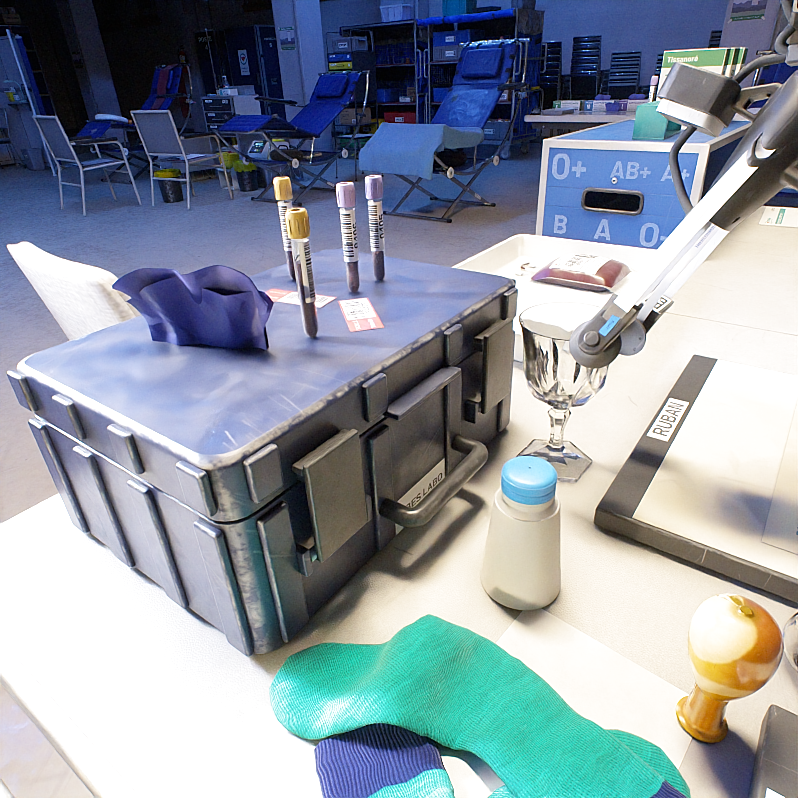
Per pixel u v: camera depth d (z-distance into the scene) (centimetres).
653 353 78.7
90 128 692.3
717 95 38.2
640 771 31.0
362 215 503.2
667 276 46.8
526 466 39.8
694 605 42.3
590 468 57.0
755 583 43.0
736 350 78.4
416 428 47.4
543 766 31.5
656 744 33.8
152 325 45.8
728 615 29.8
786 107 36.1
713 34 669.1
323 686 37.1
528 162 733.4
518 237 116.7
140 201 582.8
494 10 682.4
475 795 31.9
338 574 43.7
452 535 49.7
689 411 61.4
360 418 40.4
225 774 33.4
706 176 146.1
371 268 61.4
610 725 34.9
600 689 36.9
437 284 55.9
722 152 141.8
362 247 411.1
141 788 32.9
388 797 31.2
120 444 35.8
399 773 32.2
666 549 46.3
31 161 866.3
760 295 95.8
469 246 401.3
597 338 43.2
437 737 33.6
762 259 112.4
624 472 52.8
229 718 36.3
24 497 176.1
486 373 52.0
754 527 45.9
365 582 45.5
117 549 46.4
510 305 54.8
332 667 38.2
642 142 107.8
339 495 38.0
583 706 36.0
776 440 56.0
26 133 884.8
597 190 116.3
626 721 35.1
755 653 28.7
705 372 68.8
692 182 105.5
